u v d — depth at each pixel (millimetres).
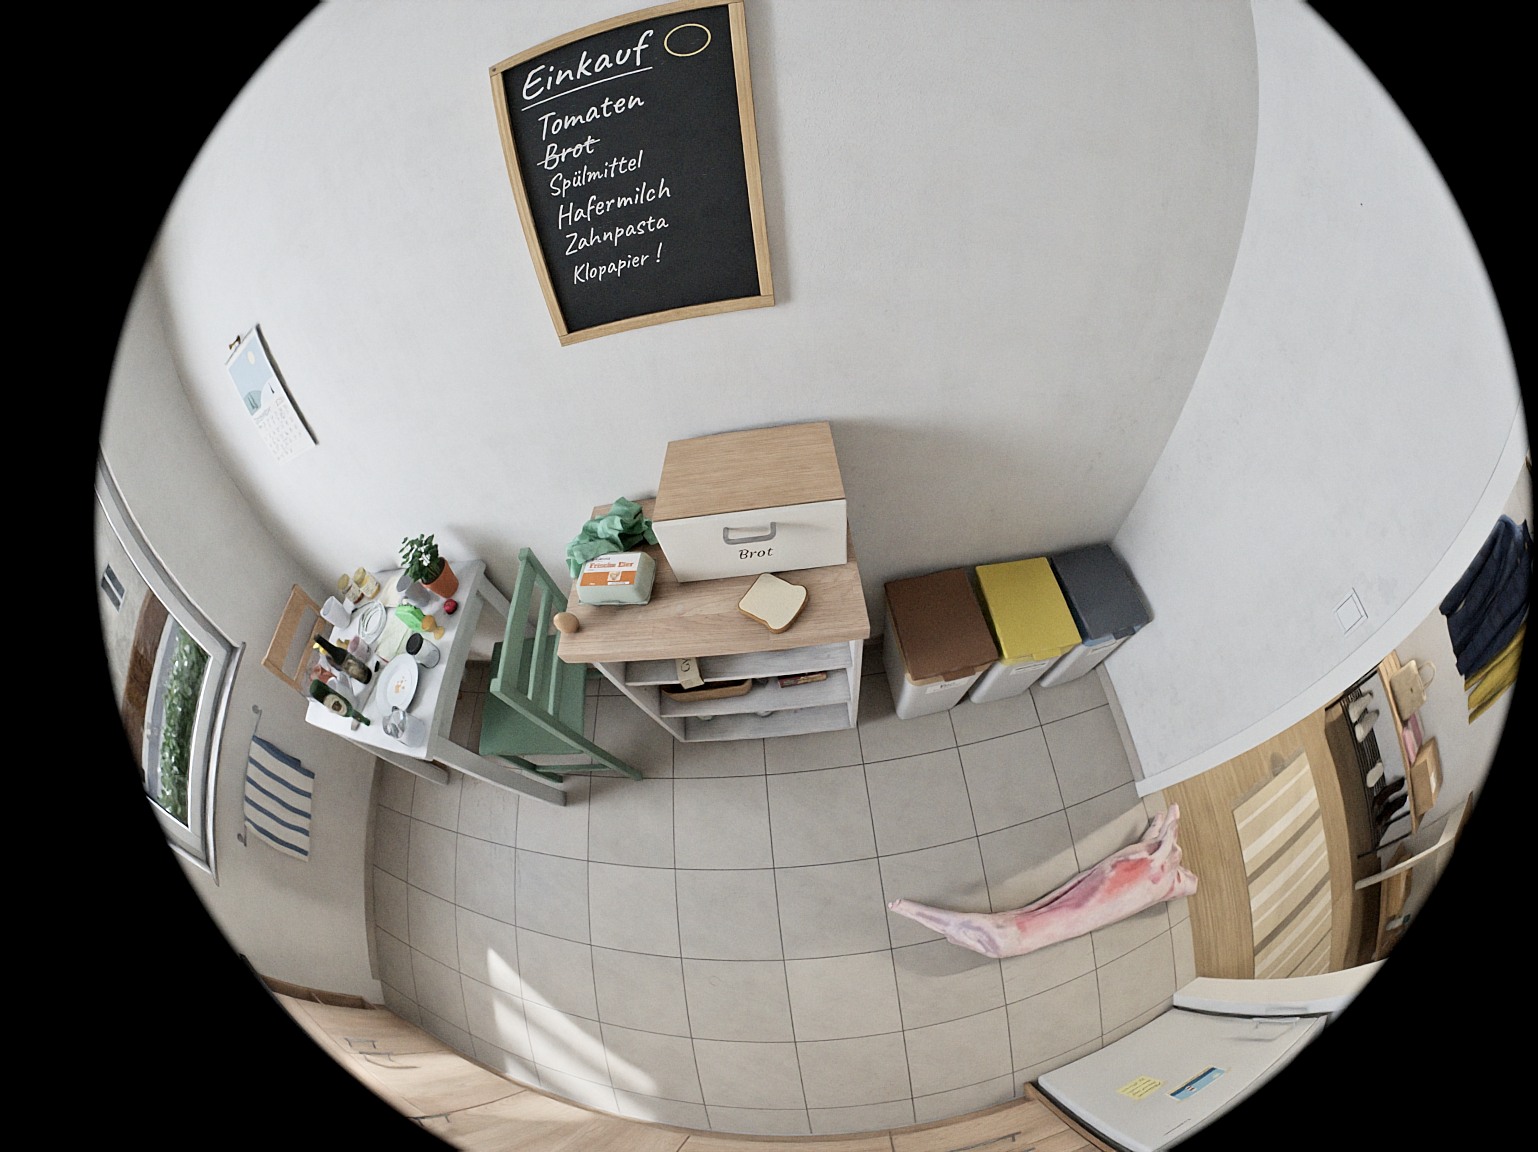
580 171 481
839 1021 765
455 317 609
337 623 885
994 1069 537
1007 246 656
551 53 308
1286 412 592
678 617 803
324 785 827
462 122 345
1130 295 717
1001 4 300
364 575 968
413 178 380
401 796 1162
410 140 321
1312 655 533
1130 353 828
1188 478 982
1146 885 793
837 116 482
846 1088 558
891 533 1220
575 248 576
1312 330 451
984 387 890
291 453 657
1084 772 1251
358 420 691
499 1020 570
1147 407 951
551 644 1235
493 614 1190
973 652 1147
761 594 813
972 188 576
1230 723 786
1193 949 635
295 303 413
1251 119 310
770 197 577
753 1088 558
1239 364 710
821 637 774
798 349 793
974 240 649
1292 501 611
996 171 549
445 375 689
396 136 299
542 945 874
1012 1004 724
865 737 1445
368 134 260
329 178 272
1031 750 1343
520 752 994
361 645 833
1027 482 1124
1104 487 1173
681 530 741
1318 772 877
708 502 756
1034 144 503
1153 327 773
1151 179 513
